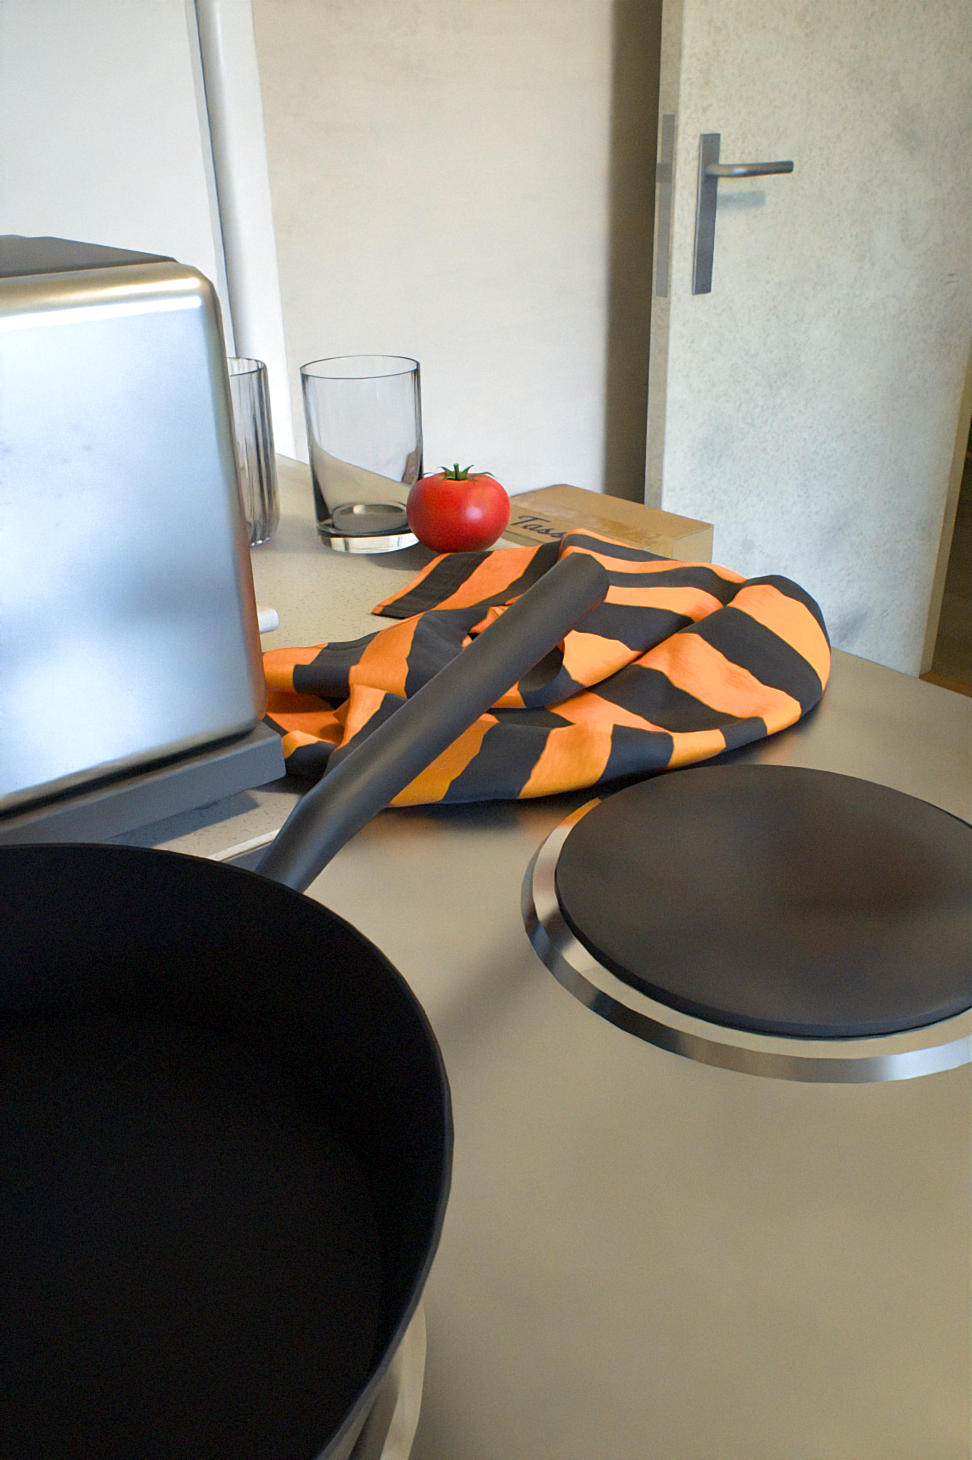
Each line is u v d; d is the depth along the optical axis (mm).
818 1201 287
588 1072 327
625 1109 314
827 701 522
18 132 798
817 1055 323
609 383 1920
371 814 341
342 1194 271
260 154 900
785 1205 286
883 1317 259
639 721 500
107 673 391
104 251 404
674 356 1765
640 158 1800
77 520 368
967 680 2636
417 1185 240
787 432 1993
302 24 1430
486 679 382
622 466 2002
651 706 508
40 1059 312
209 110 877
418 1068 255
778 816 419
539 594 417
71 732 391
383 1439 233
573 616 422
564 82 1675
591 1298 265
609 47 1699
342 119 1501
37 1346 239
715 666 515
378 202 1570
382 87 1518
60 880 325
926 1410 241
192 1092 300
